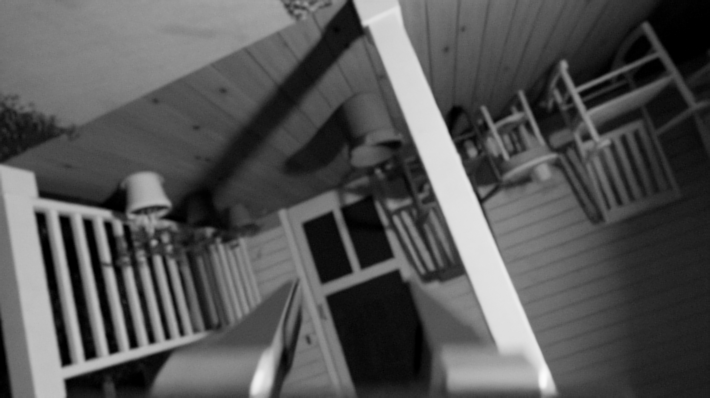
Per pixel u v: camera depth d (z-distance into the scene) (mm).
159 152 1945
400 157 2558
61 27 1126
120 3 1118
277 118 2026
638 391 2849
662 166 3027
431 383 100
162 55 1355
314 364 3356
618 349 2913
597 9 2101
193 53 1396
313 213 3552
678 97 3073
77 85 1352
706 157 2974
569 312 3015
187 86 1554
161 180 2206
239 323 116
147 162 1996
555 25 2112
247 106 1828
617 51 2759
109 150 1782
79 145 1674
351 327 3343
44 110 1410
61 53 1208
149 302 2206
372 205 3457
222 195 2775
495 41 2048
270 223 3617
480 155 2501
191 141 1950
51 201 1827
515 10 1840
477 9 1729
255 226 3027
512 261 3151
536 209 3169
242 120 1928
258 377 89
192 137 1919
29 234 1637
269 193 3075
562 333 3004
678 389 2802
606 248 3025
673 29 2745
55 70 1261
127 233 2829
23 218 1638
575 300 3018
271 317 120
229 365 92
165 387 87
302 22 1436
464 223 1216
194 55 1407
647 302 2918
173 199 2547
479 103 2802
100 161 1842
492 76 2445
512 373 90
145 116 1639
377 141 1985
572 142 3186
